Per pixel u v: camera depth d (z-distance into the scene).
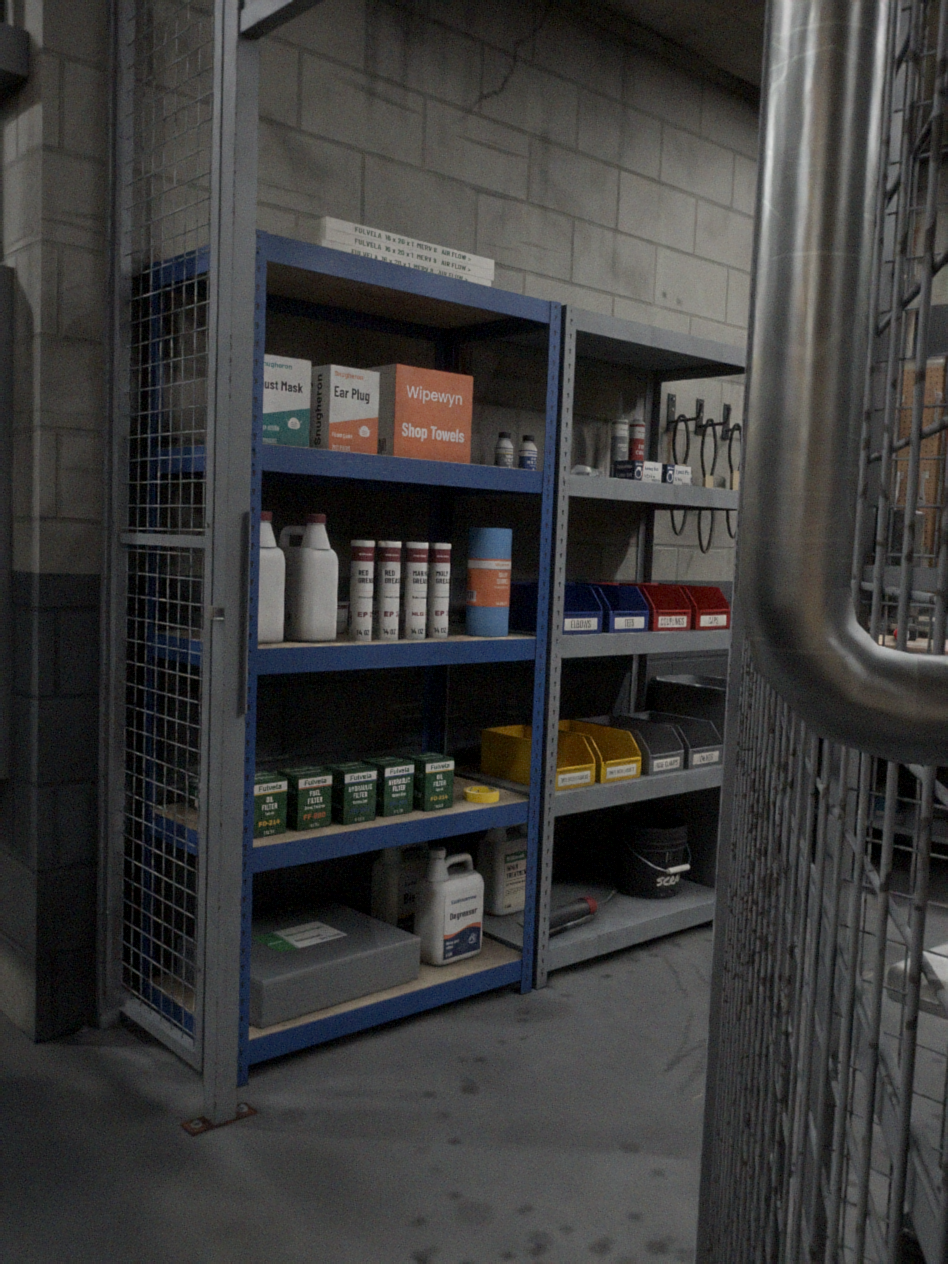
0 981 2.807
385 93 3.051
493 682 3.504
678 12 3.572
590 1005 2.986
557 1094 2.495
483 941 3.150
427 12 3.119
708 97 3.938
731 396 4.173
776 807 0.786
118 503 2.595
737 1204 0.895
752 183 4.145
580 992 3.071
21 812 2.667
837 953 0.467
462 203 3.259
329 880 3.156
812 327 0.114
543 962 3.083
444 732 3.339
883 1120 0.364
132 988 2.789
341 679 3.123
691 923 3.519
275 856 2.484
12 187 2.608
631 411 3.816
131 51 2.523
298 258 2.392
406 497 3.217
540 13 3.392
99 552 2.637
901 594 0.355
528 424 3.507
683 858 3.880
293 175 2.888
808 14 0.112
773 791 0.766
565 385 2.945
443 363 3.255
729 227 4.078
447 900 2.938
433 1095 2.469
